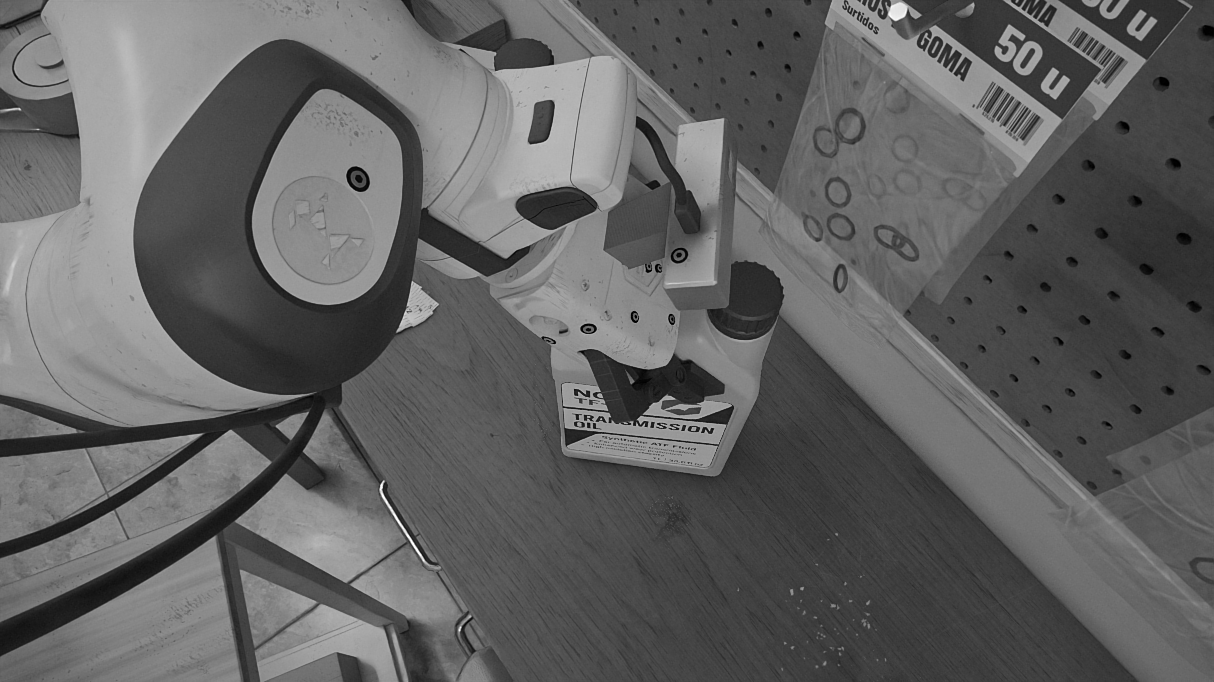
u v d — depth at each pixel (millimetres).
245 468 1487
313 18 252
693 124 362
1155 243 346
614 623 590
